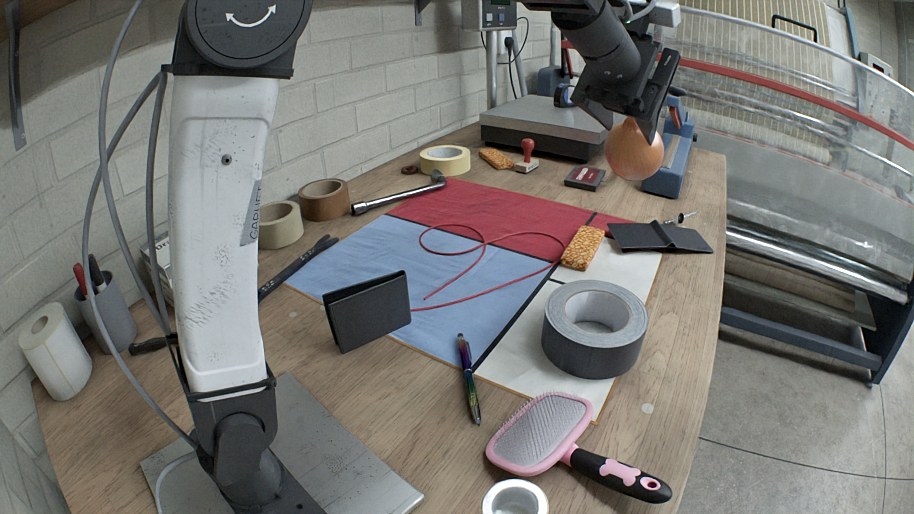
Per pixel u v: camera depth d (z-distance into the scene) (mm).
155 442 355
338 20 795
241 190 209
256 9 156
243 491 276
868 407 1110
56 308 391
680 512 1018
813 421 1173
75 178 432
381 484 338
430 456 376
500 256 675
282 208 768
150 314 549
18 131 306
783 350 1548
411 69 1044
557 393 419
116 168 496
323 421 398
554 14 356
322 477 340
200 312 217
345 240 730
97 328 435
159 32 483
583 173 933
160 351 482
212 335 226
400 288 510
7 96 264
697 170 1013
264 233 695
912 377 1107
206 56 152
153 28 470
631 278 612
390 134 1052
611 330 518
